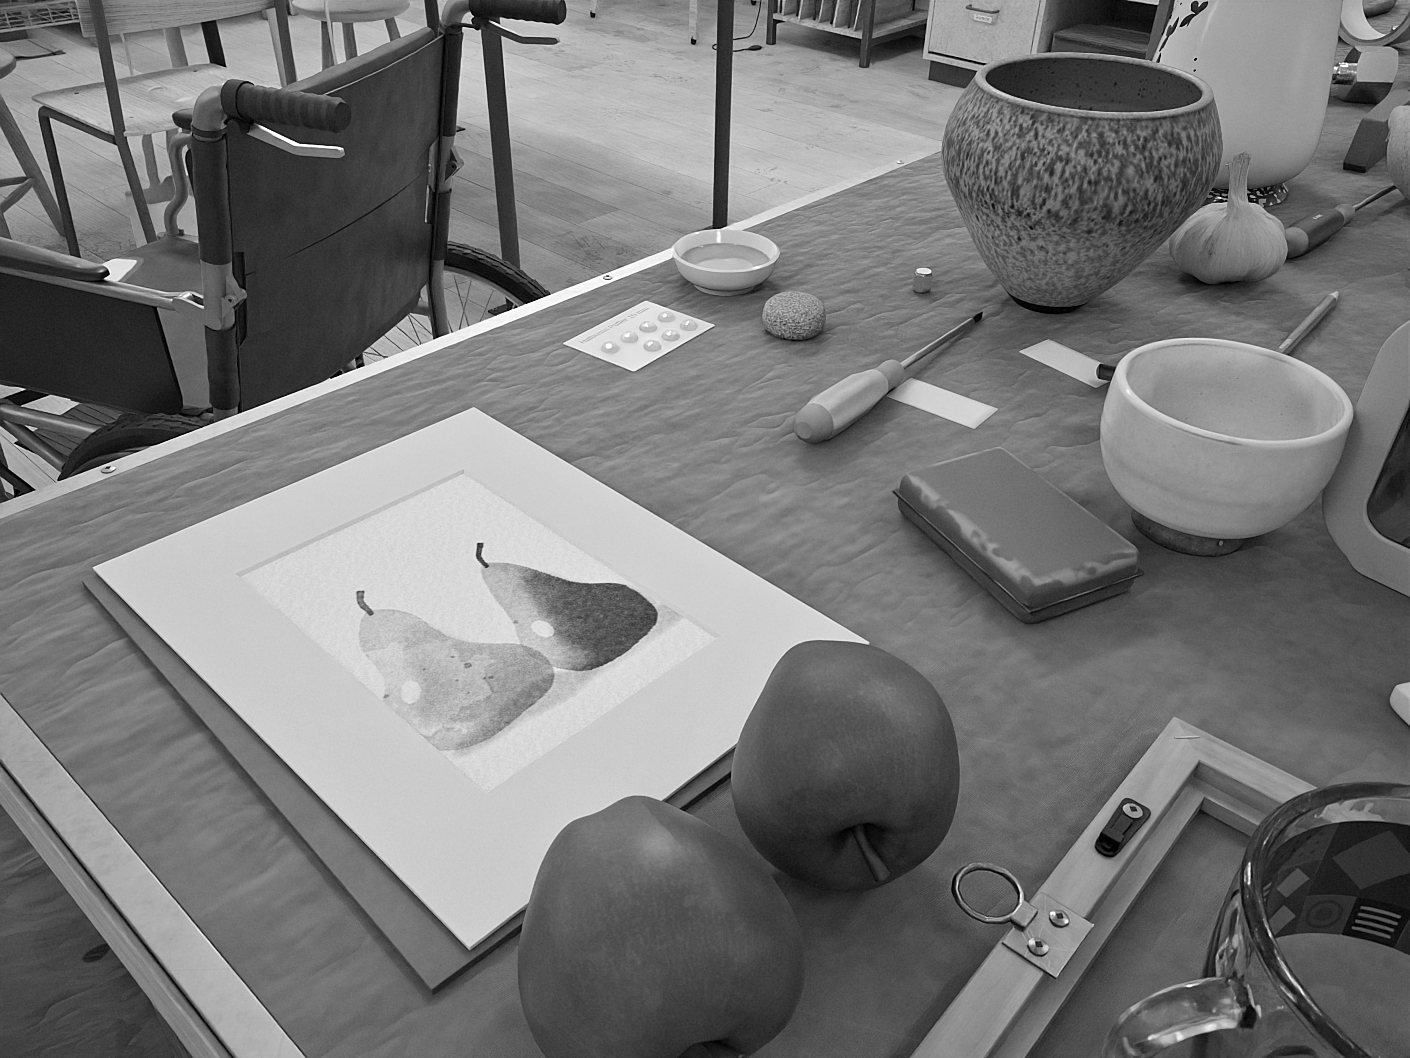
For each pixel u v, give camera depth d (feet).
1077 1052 1.015
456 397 1.909
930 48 14.037
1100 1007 1.050
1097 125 1.872
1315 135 2.605
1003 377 2.004
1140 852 1.161
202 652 1.377
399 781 1.222
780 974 0.897
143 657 1.393
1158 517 1.537
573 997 0.858
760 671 1.369
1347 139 3.087
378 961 1.071
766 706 1.073
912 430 1.855
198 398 4.716
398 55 4.576
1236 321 2.197
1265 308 2.245
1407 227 2.591
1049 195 1.920
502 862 1.141
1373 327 2.185
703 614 1.451
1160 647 1.445
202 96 3.648
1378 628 1.484
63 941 2.206
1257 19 2.456
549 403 1.900
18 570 1.521
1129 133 1.871
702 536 1.612
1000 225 2.020
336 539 1.569
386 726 1.285
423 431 1.789
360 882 1.128
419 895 1.109
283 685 1.334
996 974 1.020
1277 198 2.700
